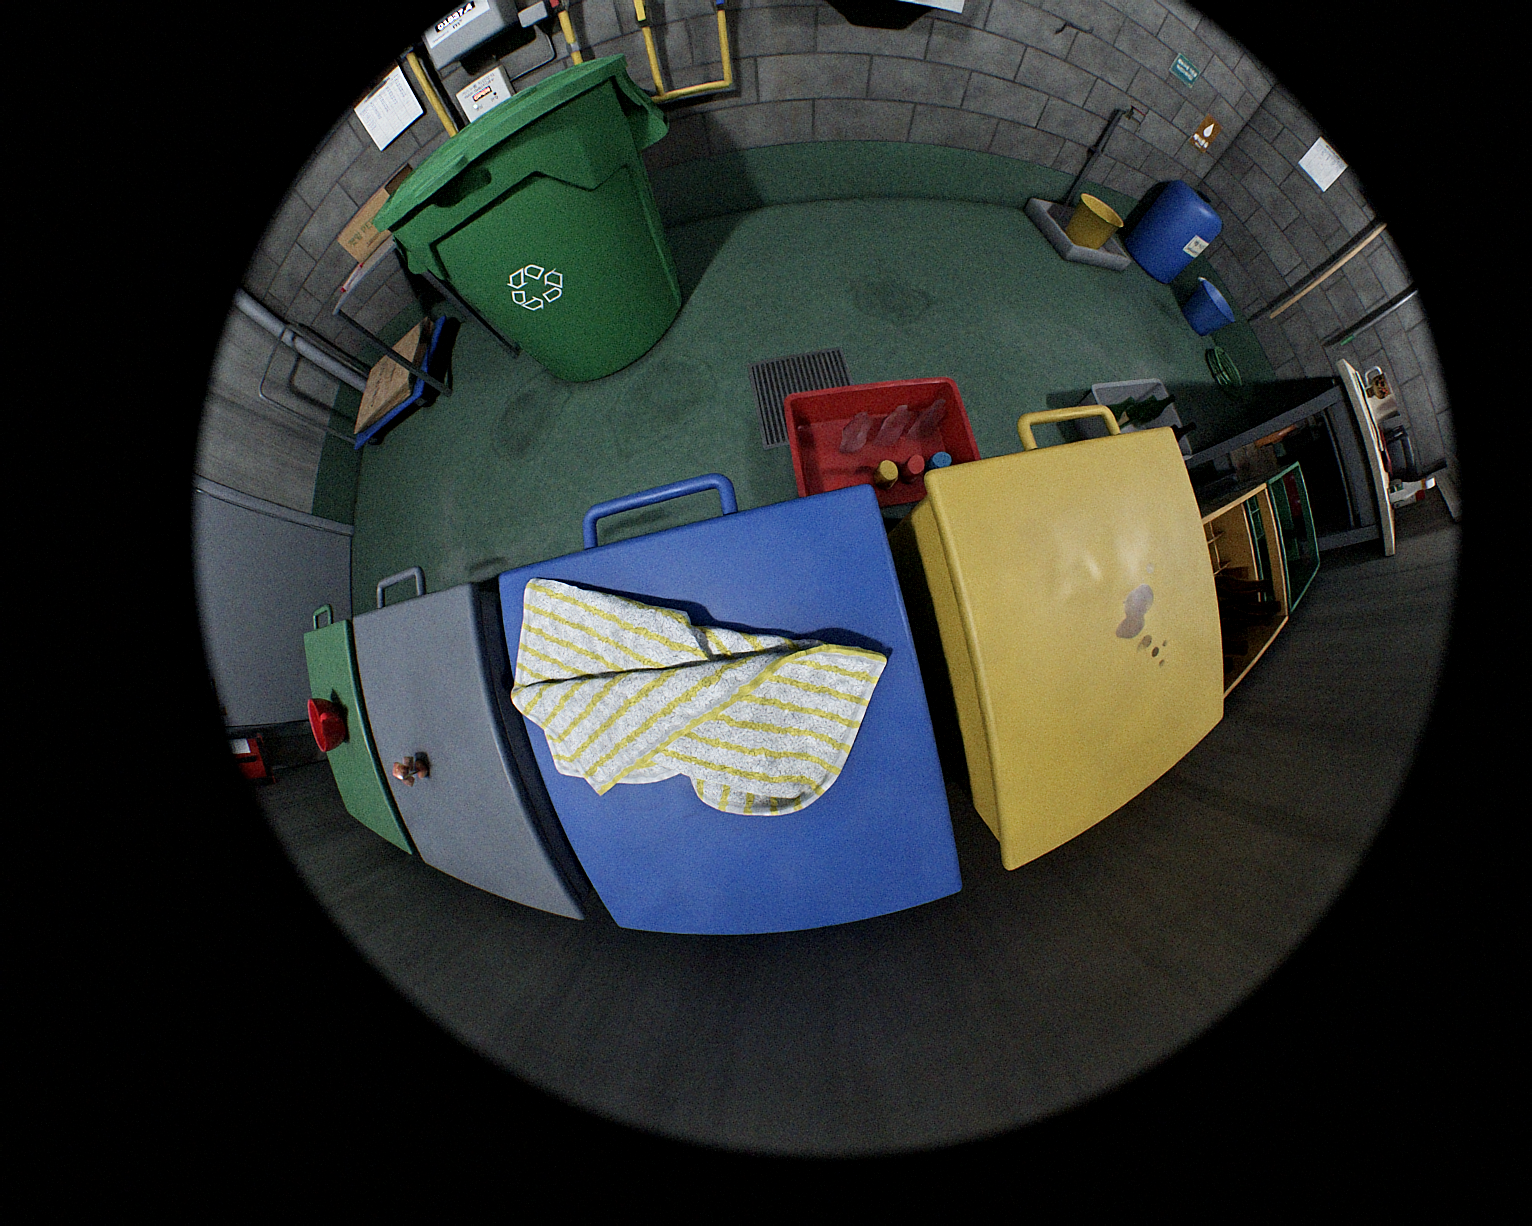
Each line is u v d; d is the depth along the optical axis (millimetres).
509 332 695
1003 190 1196
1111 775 258
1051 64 453
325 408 601
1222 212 740
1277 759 169
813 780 249
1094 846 268
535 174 334
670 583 282
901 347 1066
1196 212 769
